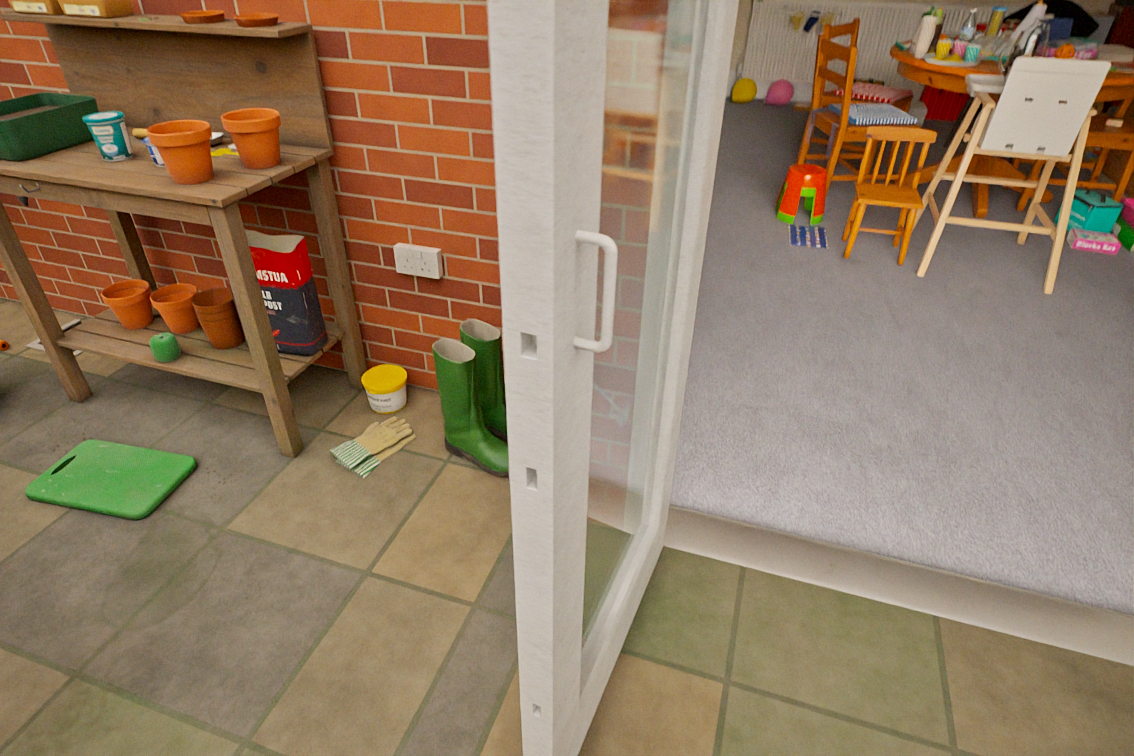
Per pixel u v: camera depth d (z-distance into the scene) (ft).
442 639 5.100
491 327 6.644
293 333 6.731
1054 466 6.735
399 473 6.609
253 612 5.290
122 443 6.965
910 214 10.183
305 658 4.969
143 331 7.295
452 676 4.855
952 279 10.189
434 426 7.218
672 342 4.332
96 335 7.222
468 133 5.935
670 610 5.323
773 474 6.620
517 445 2.489
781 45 19.034
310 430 7.153
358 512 6.177
